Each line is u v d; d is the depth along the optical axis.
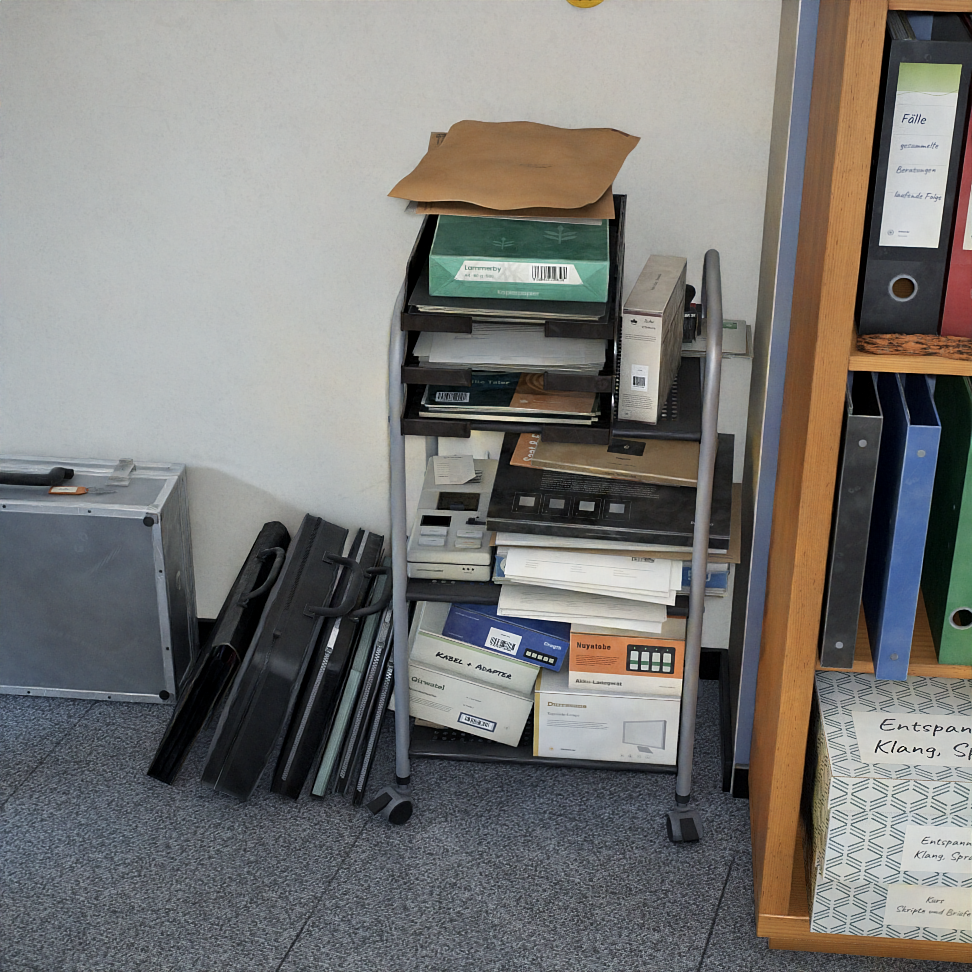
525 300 2.135
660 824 2.512
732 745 2.584
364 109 2.472
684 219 2.500
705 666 2.820
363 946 2.289
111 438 2.748
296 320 2.627
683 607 2.315
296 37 2.435
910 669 2.051
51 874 2.408
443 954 2.277
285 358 2.657
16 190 2.576
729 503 2.361
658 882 2.403
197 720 2.531
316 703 2.454
